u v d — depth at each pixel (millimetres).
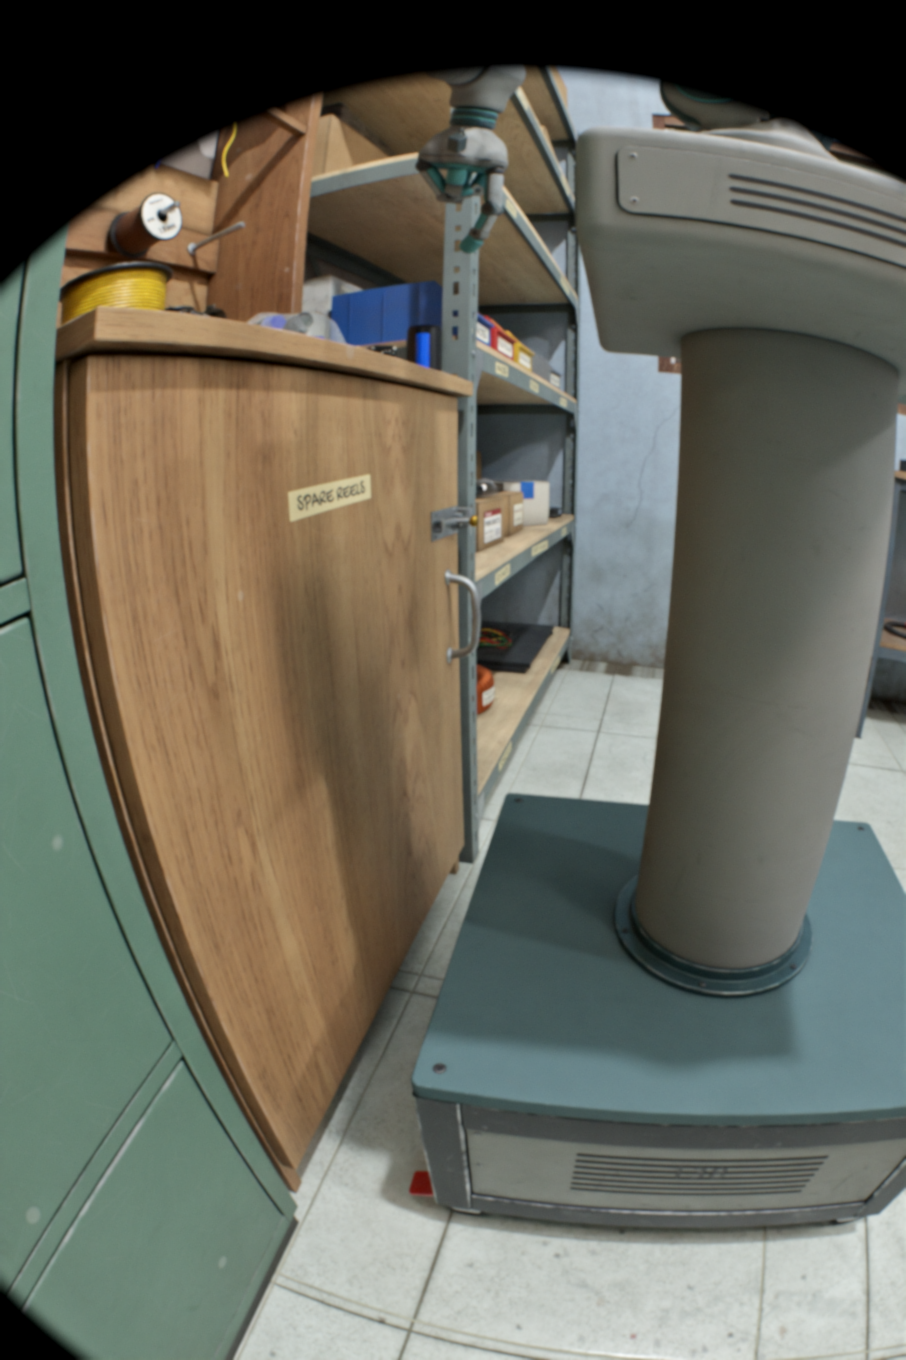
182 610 367
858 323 243
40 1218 223
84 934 295
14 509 207
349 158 731
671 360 1765
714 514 395
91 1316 234
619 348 449
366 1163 671
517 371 1081
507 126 877
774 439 343
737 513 381
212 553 385
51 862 269
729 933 524
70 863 284
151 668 347
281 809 530
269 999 529
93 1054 296
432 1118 479
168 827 383
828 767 452
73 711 277
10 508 204
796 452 341
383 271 1255
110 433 262
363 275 1210
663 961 568
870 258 175
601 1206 535
